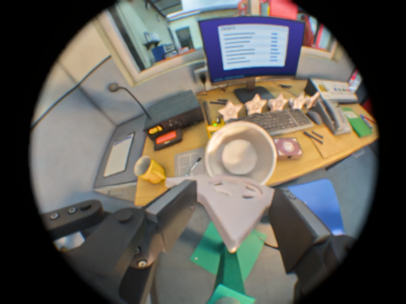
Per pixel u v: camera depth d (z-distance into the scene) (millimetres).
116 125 814
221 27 268
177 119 461
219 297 185
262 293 437
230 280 266
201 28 270
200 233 854
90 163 522
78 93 426
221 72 434
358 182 584
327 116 328
